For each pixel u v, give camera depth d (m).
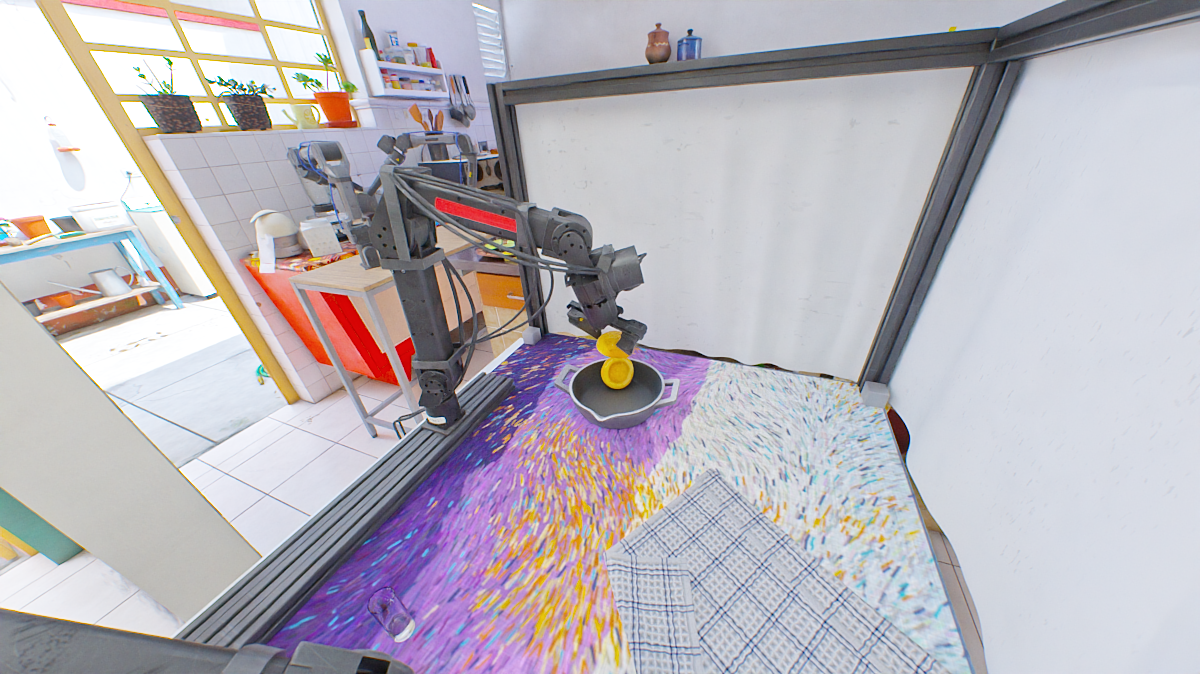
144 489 0.677
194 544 0.756
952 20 2.077
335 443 1.792
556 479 0.634
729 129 0.683
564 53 2.904
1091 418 0.332
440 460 0.671
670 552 0.514
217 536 0.790
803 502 0.572
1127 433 0.299
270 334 1.852
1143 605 0.259
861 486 0.590
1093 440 0.327
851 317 0.766
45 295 2.991
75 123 2.995
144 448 0.669
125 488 0.654
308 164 1.467
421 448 0.671
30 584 1.258
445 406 0.686
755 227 0.751
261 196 1.703
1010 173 0.497
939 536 1.251
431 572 0.508
